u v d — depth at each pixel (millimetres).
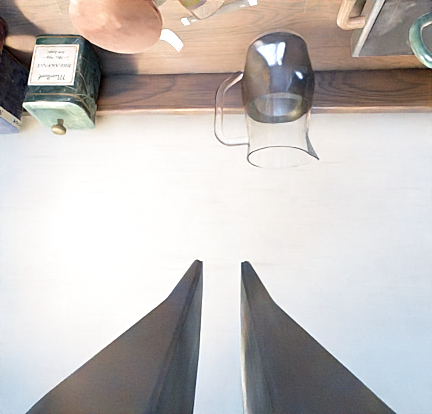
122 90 657
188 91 644
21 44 596
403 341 551
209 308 590
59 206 659
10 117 610
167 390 65
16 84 627
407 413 527
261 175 637
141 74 664
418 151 621
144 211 641
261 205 624
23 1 506
